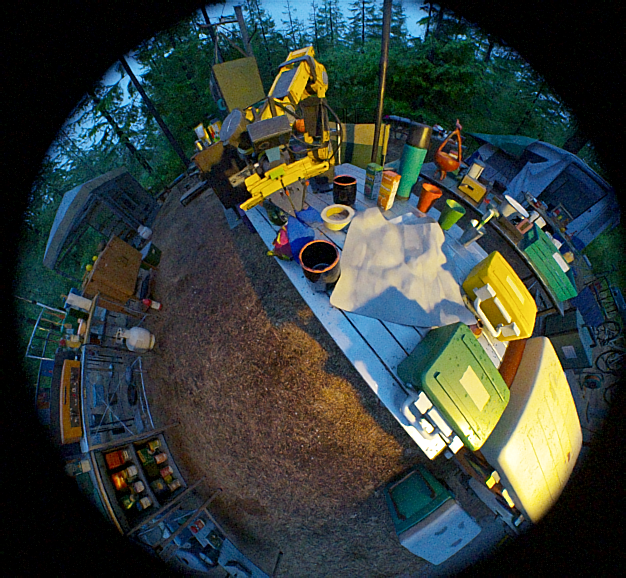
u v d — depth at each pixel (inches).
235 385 34.57
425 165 24.73
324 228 15.20
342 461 24.32
